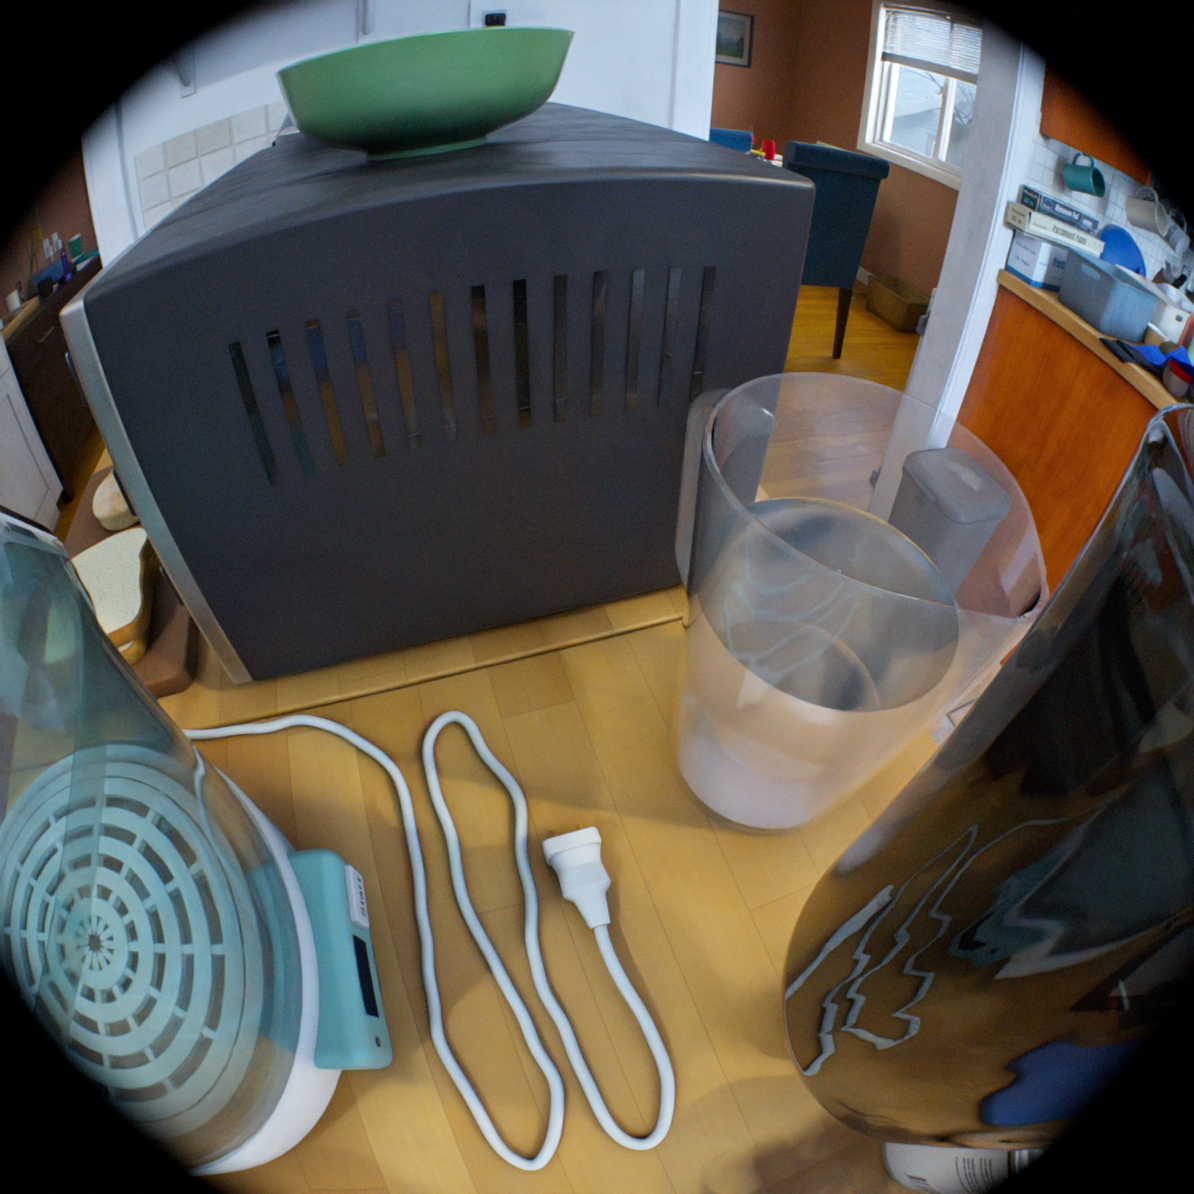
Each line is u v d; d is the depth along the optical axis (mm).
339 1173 178
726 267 242
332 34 511
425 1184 182
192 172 581
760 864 300
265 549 272
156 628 359
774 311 266
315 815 306
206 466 229
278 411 226
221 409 214
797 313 2921
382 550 299
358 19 504
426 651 380
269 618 303
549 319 239
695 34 646
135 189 554
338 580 302
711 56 686
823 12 2445
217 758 322
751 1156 197
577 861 282
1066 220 970
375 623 333
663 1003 253
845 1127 202
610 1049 237
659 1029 244
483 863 297
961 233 1152
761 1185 185
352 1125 198
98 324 162
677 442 309
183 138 531
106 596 342
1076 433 1102
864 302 3158
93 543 412
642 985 259
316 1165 178
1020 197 964
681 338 264
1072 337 1019
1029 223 957
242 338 197
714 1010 250
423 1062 227
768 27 2717
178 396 201
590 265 226
